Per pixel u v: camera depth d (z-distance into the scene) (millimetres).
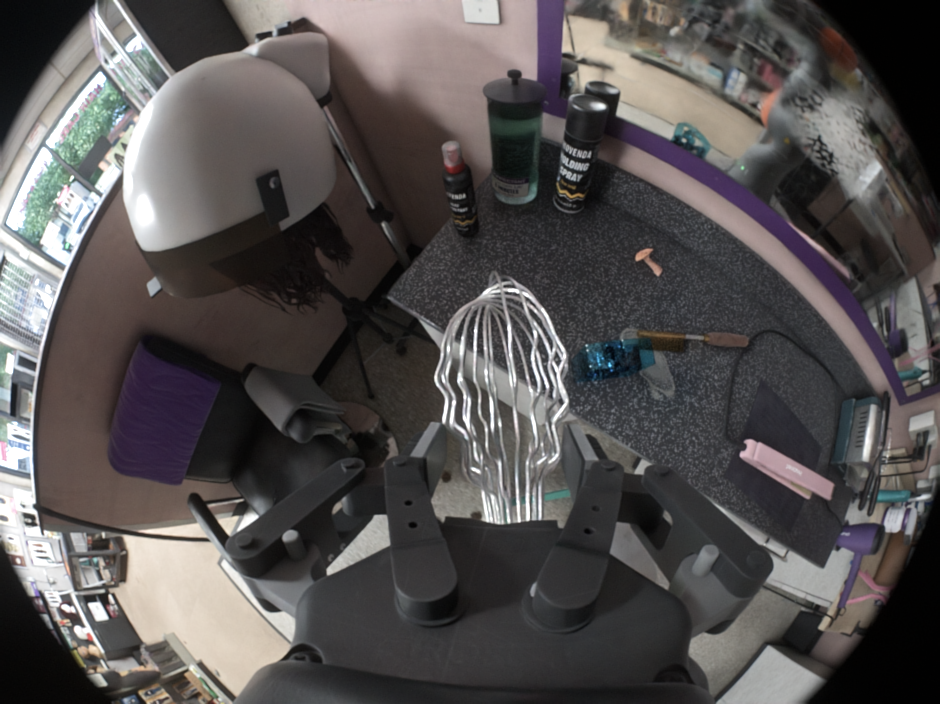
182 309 613
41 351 202
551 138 493
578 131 358
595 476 84
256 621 1030
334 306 1231
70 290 263
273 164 291
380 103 635
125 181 191
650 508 77
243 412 785
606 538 52
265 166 282
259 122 248
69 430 304
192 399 588
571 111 336
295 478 796
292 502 72
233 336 830
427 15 330
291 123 287
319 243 530
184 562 1178
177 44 286
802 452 312
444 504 1173
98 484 407
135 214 218
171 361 547
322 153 368
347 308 878
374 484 93
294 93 278
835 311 264
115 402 468
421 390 1337
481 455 119
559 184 491
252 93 224
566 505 1098
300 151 319
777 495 305
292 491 781
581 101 327
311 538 68
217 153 227
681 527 57
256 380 680
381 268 1377
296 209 360
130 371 442
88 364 360
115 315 415
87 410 370
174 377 535
